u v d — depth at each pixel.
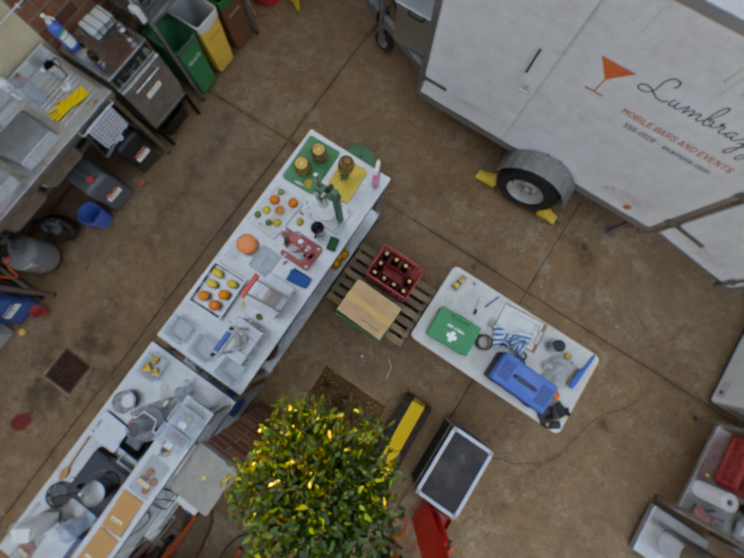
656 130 2.153
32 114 2.614
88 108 2.619
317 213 2.457
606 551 2.946
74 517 2.184
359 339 3.230
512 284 3.302
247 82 3.646
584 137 2.501
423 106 3.592
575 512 2.994
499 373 2.284
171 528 2.992
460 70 2.596
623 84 2.033
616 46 1.885
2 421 3.135
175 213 3.429
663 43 1.752
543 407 2.250
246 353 2.195
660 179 2.434
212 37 3.295
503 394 2.438
